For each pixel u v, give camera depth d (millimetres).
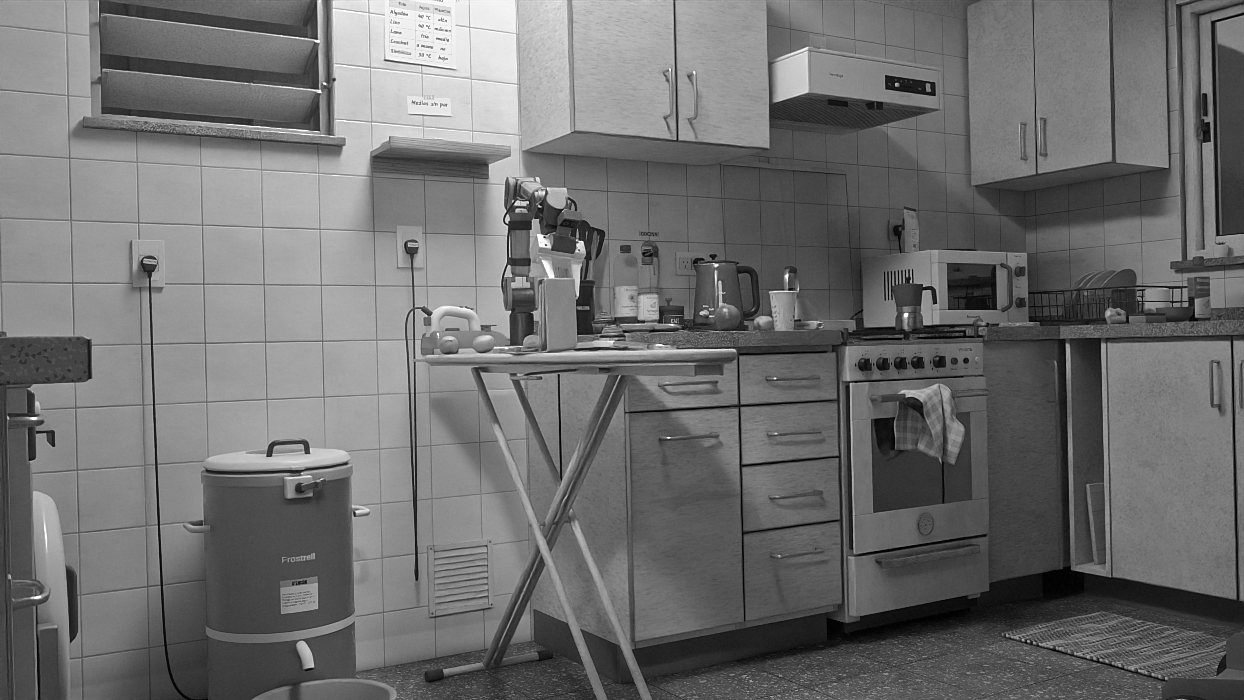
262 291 2856
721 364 2086
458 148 2969
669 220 3514
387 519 3023
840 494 3134
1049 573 4005
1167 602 3370
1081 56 3787
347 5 2981
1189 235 3842
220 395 2799
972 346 3357
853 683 2770
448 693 2768
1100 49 3724
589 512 2926
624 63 3043
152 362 2695
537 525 2589
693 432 2848
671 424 2813
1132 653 2949
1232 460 3119
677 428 2822
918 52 4098
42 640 1537
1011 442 3478
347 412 2968
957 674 2824
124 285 2686
